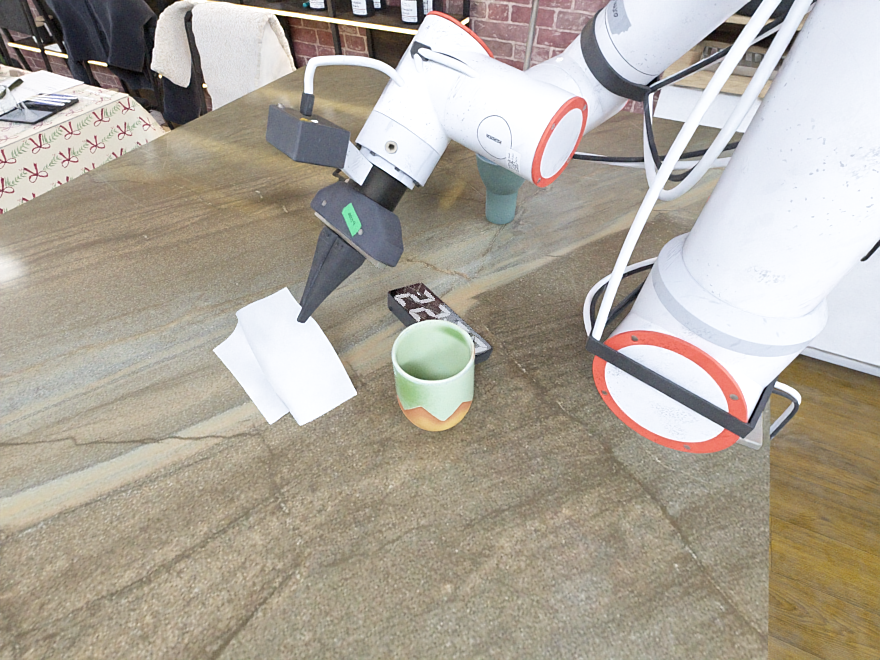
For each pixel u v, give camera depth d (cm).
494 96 39.7
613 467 49.7
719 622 40.0
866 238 25.0
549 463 50.0
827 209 24.0
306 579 42.1
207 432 52.3
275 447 51.1
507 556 43.6
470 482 48.5
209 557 43.3
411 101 43.1
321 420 53.5
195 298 67.3
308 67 39.3
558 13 164.3
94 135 129.6
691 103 123.1
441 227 79.7
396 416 53.9
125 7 182.7
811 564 117.8
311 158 39.1
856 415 148.1
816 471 135.0
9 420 53.2
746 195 26.6
